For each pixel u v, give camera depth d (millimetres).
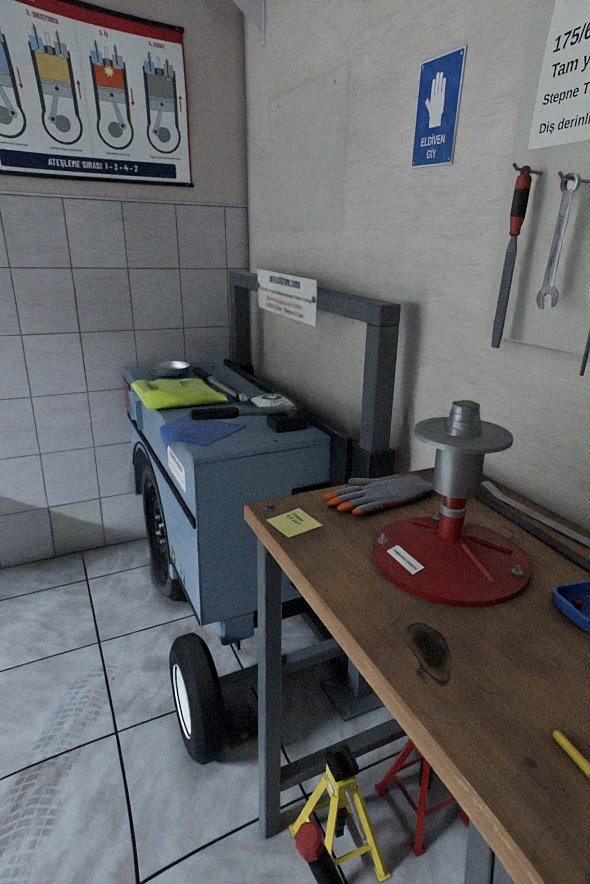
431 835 1360
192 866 1291
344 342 1747
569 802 546
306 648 1668
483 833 542
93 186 2050
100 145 2018
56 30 1878
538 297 987
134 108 2029
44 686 1753
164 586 2134
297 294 1698
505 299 1058
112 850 1324
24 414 2186
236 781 1468
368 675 708
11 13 1828
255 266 2333
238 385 2043
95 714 1657
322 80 1667
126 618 2053
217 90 2135
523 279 1076
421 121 1297
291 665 1618
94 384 2265
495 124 1112
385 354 1362
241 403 1791
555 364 1054
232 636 1615
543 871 494
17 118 1896
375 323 1342
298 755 1541
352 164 1580
